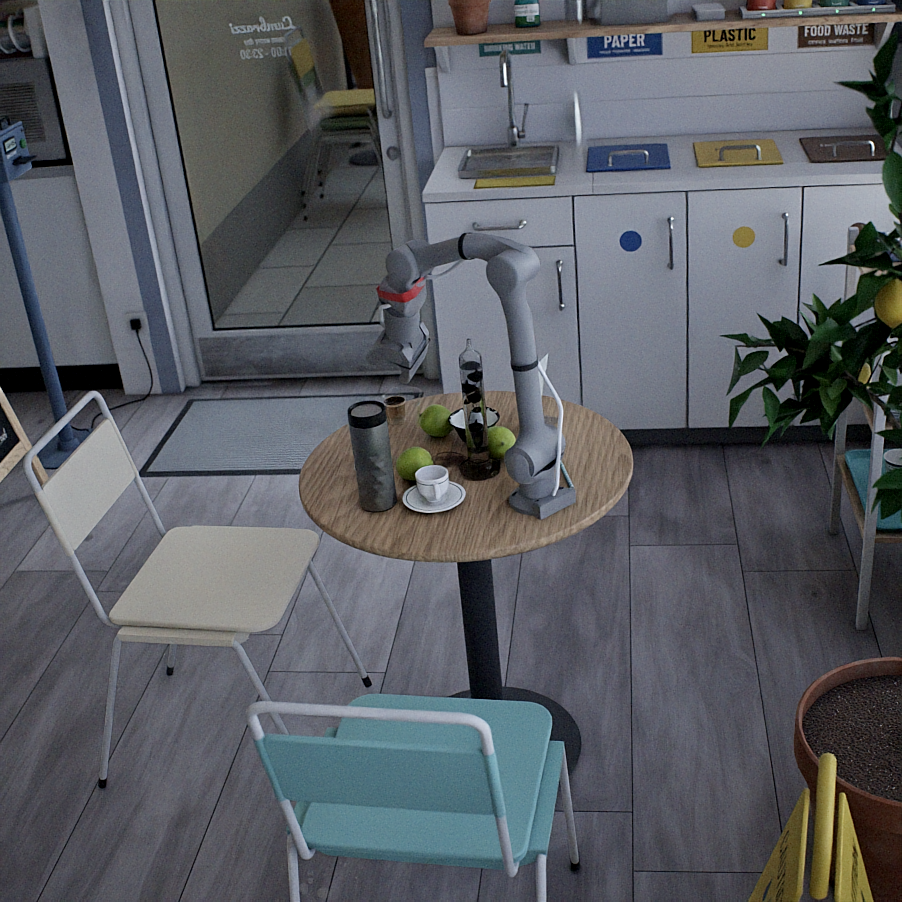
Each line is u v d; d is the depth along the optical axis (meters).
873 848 2.135
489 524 2.198
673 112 3.905
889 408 1.642
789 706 2.793
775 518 3.510
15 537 3.783
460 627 3.176
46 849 2.582
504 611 3.222
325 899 2.405
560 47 3.847
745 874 2.368
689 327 3.694
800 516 3.508
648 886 2.365
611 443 2.430
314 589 3.389
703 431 3.923
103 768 2.709
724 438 3.927
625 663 2.986
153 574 2.662
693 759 2.668
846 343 1.747
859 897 1.854
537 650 3.063
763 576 3.260
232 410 4.461
